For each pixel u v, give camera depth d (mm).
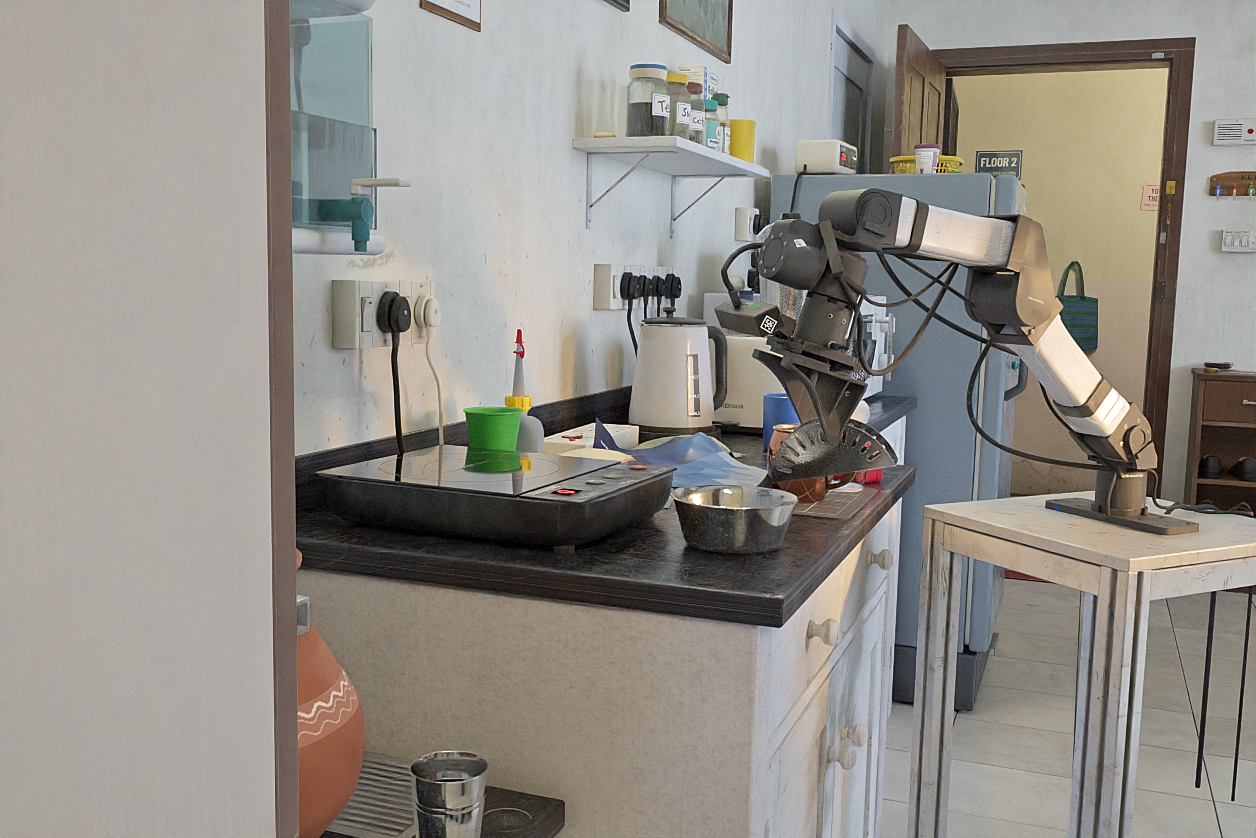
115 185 445
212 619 511
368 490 1336
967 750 2976
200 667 506
